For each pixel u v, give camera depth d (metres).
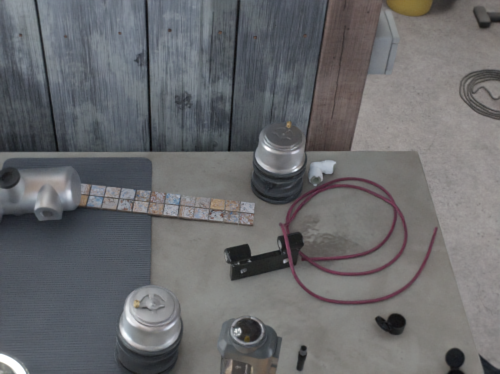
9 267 1.268
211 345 1.203
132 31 1.381
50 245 1.302
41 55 1.404
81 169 1.419
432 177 2.692
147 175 1.419
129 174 1.418
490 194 2.657
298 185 1.399
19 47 1.389
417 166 1.485
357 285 1.294
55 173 1.269
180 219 1.363
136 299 1.096
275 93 1.504
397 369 1.195
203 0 1.348
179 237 1.337
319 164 1.443
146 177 1.416
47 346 1.178
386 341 1.227
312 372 1.183
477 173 2.718
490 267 2.450
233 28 1.392
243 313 1.244
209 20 1.377
